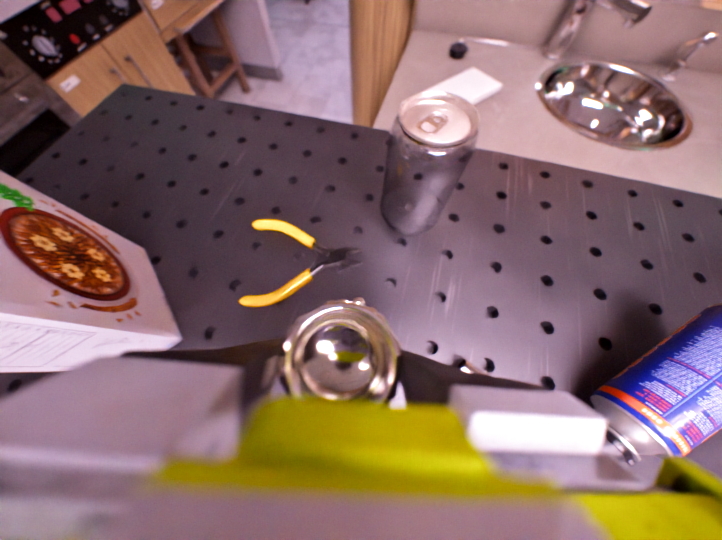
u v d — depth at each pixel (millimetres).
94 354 158
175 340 207
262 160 303
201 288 233
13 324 109
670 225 250
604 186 273
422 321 215
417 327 213
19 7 657
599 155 424
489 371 202
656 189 270
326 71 1946
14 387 204
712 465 167
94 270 168
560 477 50
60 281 138
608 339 205
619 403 155
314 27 2261
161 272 242
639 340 204
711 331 152
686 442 136
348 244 250
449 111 159
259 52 1742
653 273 228
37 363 134
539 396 65
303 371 127
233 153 309
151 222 268
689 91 497
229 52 1600
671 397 143
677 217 254
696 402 138
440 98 163
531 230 251
